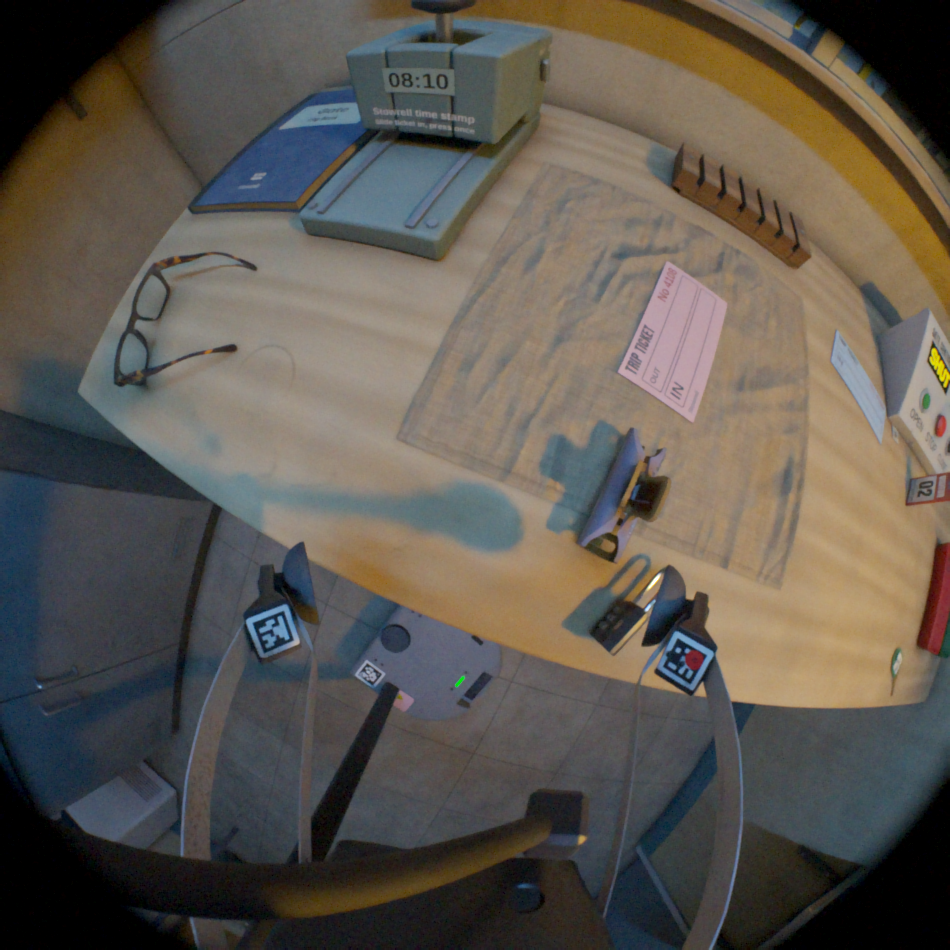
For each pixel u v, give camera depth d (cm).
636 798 83.9
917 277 17.6
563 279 26.2
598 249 26.9
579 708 90.3
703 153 26.3
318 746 85.9
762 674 21.7
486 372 24.8
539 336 25.3
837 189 19.3
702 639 9.8
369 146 25.4
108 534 49.6
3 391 26.7
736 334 26.1
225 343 25.0
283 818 78.6
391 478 23.7
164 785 71.1
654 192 28.8
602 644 19.7
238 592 92.9
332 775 84.1
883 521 24.0
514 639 22.3
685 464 24.1
